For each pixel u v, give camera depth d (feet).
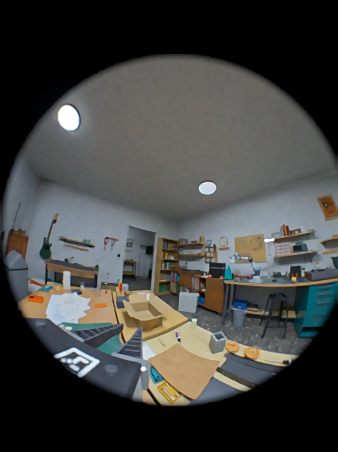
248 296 4.466
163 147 3.504
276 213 4.324
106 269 6.358
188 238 10.590
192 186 6.172
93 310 1.316
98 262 6.035
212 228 8.461
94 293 2.091
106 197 7.256
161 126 2.494
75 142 2.094
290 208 3.515
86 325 0.740
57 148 1.777
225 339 0.832
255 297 4.082
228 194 6.419
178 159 4.169
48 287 1.002
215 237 7.990
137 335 0.201
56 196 3.949
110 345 0.598
